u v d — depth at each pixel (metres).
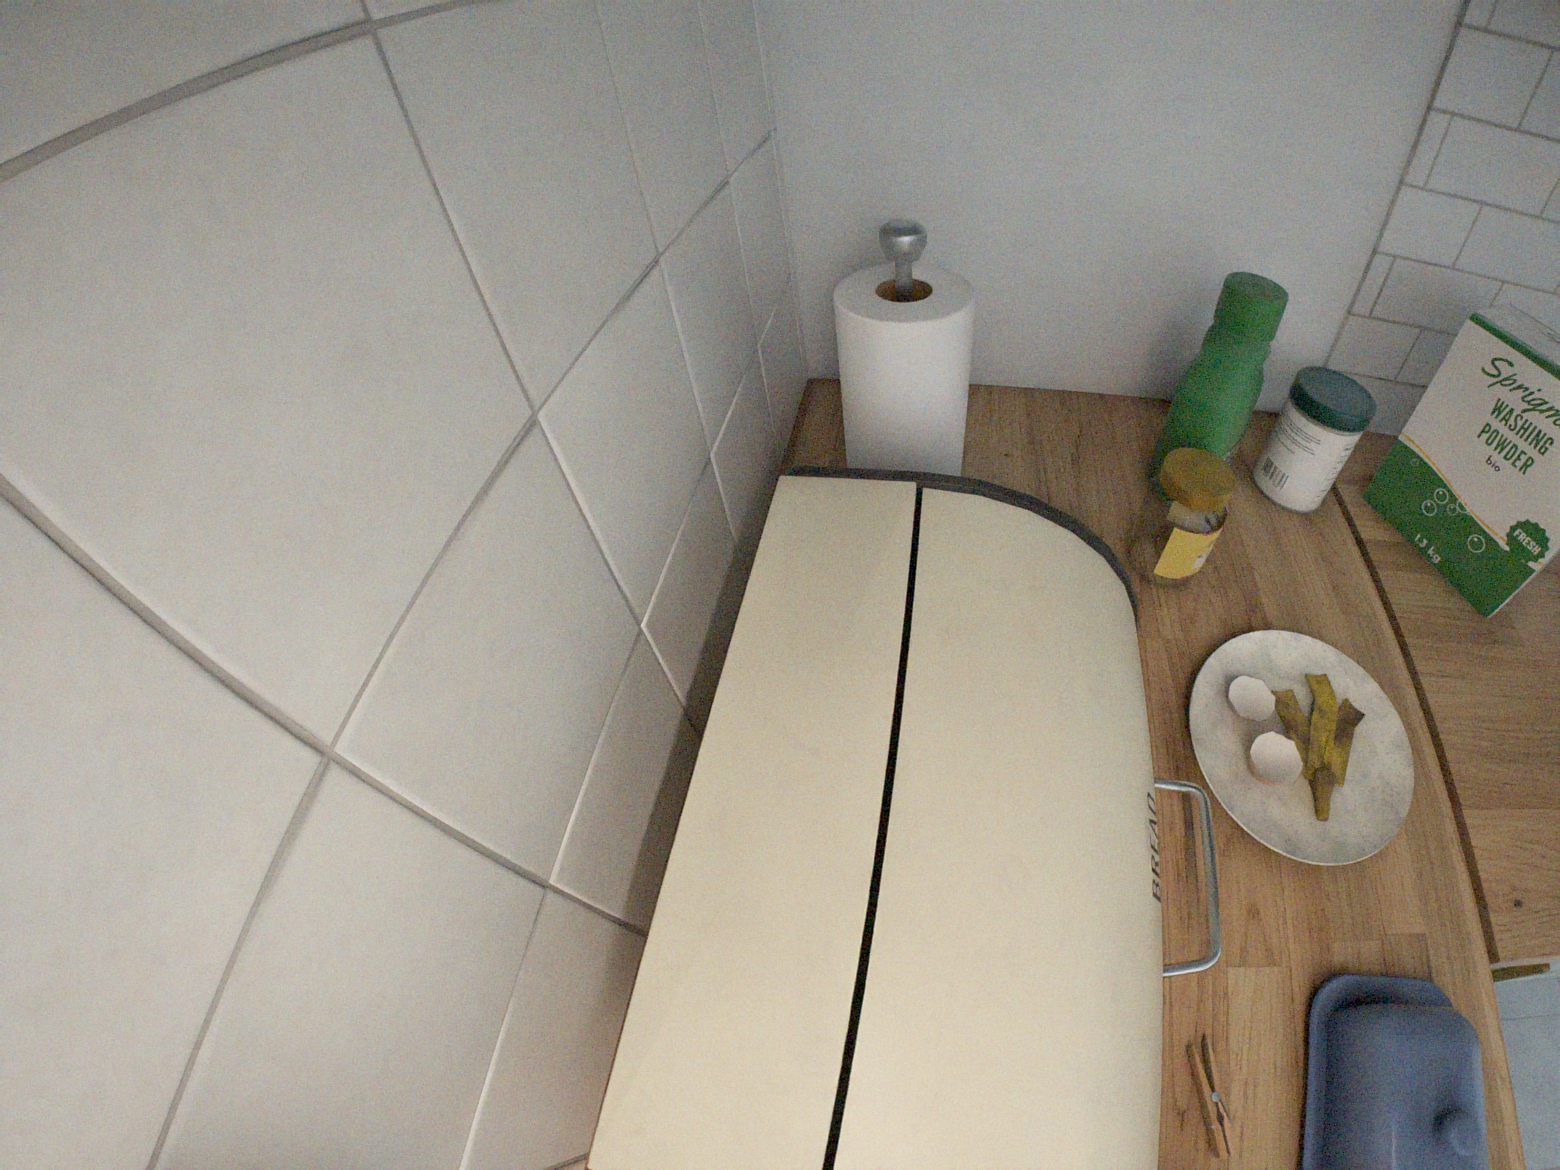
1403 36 0.319
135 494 0.098
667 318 0.358
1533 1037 0.728
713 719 0.290
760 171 0.500
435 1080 0.188
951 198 0.562
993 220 0.570
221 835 0.119
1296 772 0.371
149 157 0.085
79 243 0.077
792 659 0.305
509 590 0.240
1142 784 0.309
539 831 0.267
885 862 0.243
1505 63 0.293
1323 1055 0.272
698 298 0.401
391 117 0.145
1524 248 0.395
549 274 0.240
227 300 0.112
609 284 0.288
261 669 0.133
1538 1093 0.665
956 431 0.476
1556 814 0.319
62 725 0.084
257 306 0.120
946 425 0.462
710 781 0.271
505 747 0.241
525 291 0.226
